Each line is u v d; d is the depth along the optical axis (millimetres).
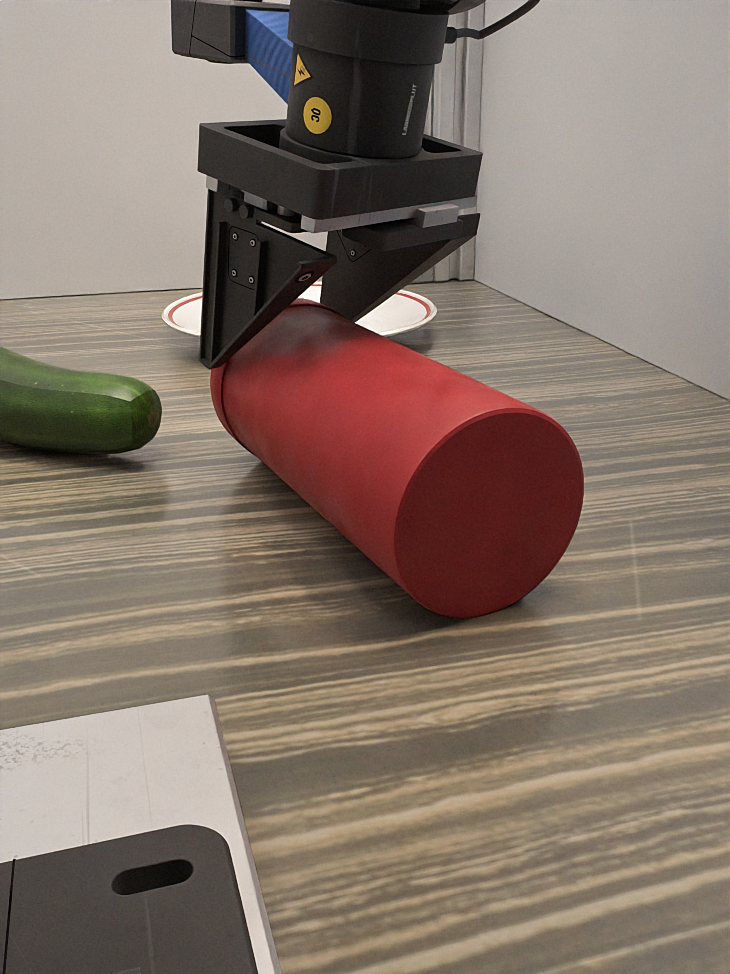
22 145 802
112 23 788
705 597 353
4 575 371
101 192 832
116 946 178
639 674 307
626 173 646
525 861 234
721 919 218
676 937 214
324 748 274
